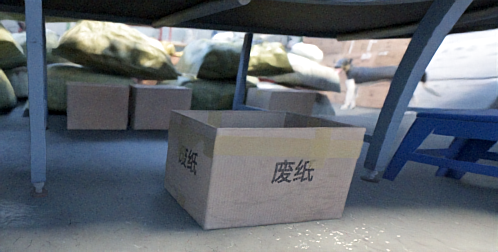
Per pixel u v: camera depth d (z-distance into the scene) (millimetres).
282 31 1888
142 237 714
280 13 1337
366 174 1259
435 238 819
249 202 771
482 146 1228
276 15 1391
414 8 1326
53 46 2770
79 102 1743
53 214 798
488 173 1047
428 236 823
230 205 759
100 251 654
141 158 1302
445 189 1159
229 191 747
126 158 1291
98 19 1628
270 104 2024
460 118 1081
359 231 806
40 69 798
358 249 725
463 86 3104
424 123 1139
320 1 950
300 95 2065
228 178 736
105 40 2136
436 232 849
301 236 762
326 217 849
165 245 689
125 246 676
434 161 1117
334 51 4106
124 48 2171
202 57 2347
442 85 3195
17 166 1131
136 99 1815
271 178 767
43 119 833
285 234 766
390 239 784
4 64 2658
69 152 1332
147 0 1192
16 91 2736
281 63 2468
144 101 1829
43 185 902
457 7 1027
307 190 806
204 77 2460
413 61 1065
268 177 764
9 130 1666
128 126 1948
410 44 1076
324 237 764
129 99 1971
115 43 2146
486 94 3019
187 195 839
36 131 838
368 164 1176
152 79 2427
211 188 732
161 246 684
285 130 738
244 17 1485
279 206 797
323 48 4261
